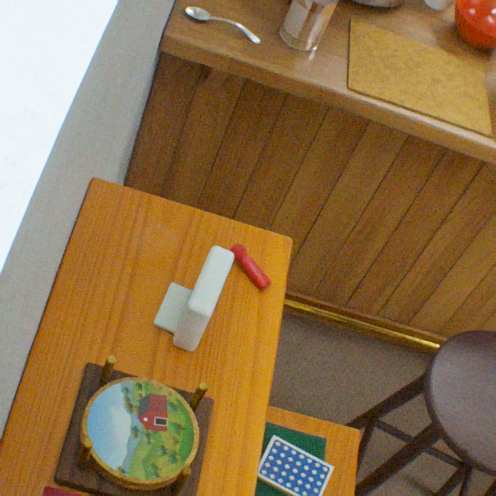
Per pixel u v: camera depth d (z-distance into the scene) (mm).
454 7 1847
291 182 2056
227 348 786
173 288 802
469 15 1807
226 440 729
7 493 643
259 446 735
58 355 731
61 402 705
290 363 2315
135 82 1145
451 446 1511
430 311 2338
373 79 1580
